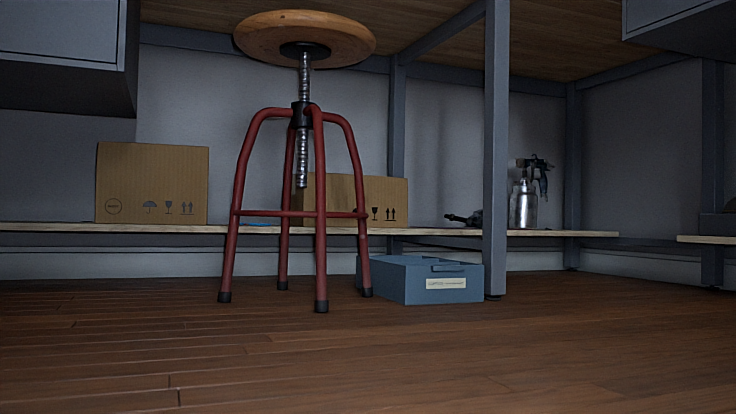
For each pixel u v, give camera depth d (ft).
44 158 4.724
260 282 4.832
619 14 4.523
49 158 4.739
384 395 1.791
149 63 5.058
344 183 4.803
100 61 3.006
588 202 6.664
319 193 3.421
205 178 4.345
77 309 3.252
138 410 1.596
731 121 4.977
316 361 2.204
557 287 4.913
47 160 4.733
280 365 2.129
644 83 5.916
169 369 2.034
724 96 5.046
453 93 6.286
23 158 4.664
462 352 2.403
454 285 3.850
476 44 5.400
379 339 2.633
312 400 1.727
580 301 4.051
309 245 5.618
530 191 5.986
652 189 5.785
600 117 6.513
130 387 1.807
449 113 6.263
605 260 6.322
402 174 5.759
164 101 5.105
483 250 4.074
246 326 2.874
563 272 6.434
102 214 4.097
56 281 4.553
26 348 2.283
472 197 6.365
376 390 1.843
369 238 5.870
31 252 4.659
